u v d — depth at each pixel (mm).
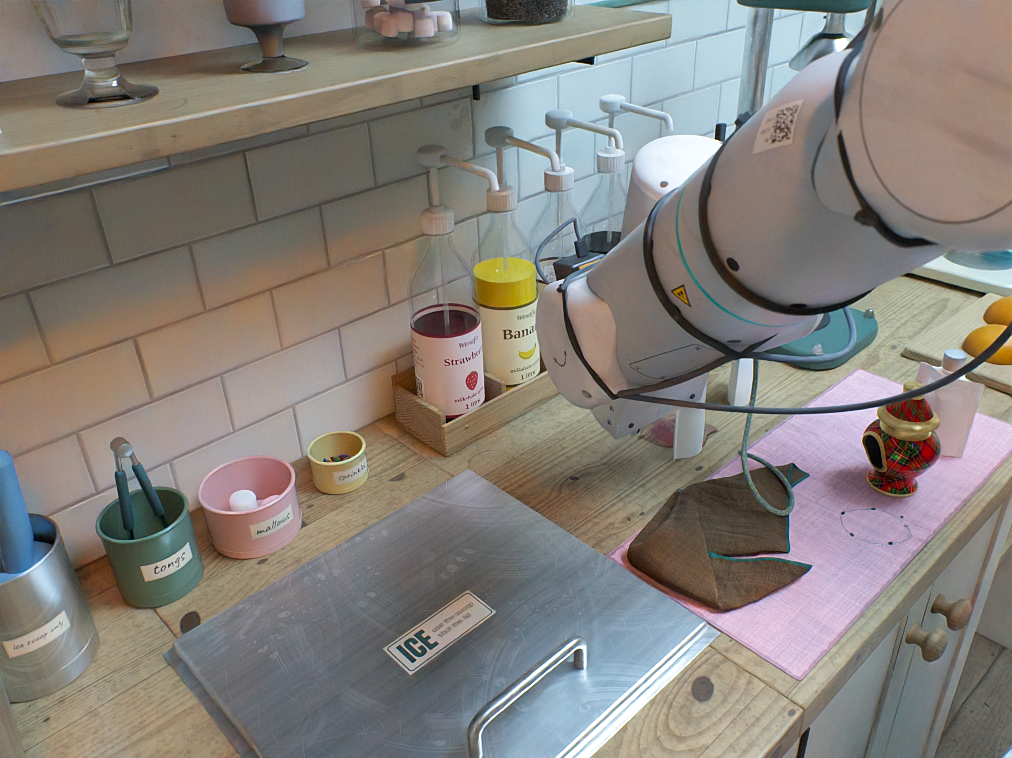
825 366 1165
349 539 884
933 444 899
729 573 839
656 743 687
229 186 852
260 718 702
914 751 1303
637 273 514
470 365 1011
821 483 960
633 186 701
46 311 775
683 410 974
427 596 811
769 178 377
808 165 351
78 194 759
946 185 277
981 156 263
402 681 727
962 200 273
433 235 944
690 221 447
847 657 755
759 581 816
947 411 971
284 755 672
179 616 824
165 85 667
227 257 877
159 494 862
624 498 951
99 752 701
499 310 1037
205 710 730
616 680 721
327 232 950
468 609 794
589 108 1174
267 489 959
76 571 883
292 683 730
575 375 619
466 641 762
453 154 1036
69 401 818
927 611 996
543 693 712
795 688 729
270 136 864
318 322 985
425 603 803
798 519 909
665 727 700
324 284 972
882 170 301
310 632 778
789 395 1122
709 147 709
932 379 980
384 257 1018
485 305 1041
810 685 731
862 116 304
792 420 1070
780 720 702
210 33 795
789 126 362
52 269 766
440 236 943
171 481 925
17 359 772
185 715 727
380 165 968
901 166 292
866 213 313
